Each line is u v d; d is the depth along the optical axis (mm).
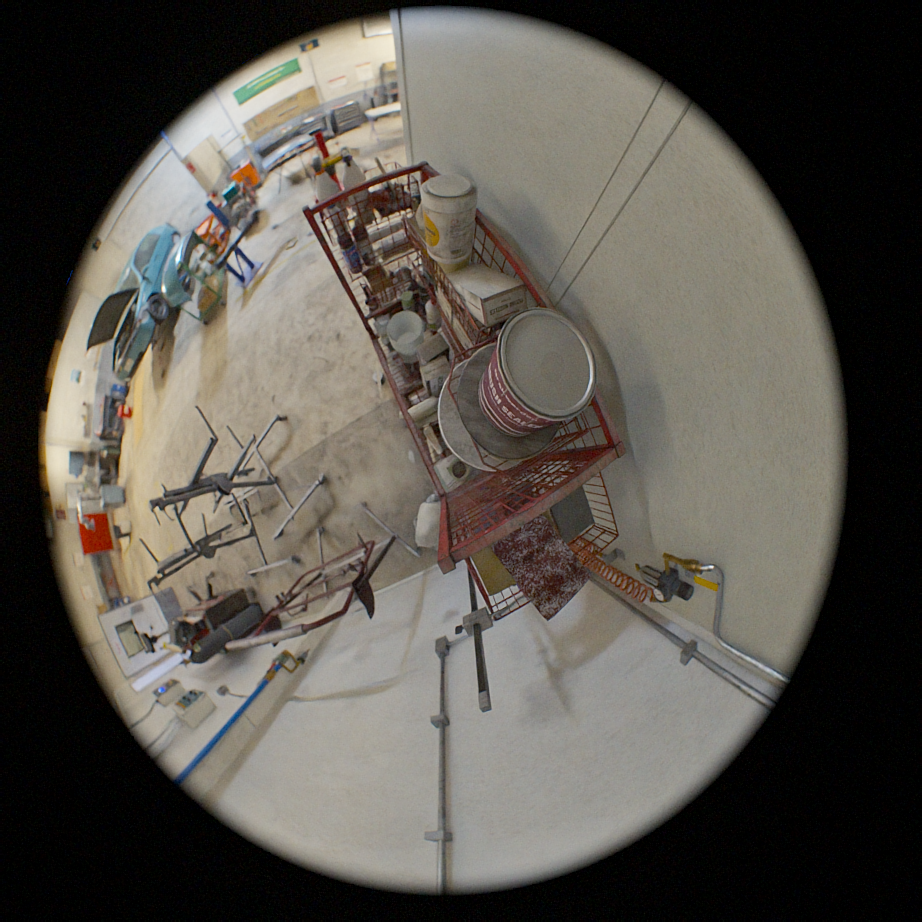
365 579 1185
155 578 691
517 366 307
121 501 2037
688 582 358
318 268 2450
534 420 331
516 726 441
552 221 382
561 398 304
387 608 1758
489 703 242
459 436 553
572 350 307
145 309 1394
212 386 2362
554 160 247
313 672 1083
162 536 2213
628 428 494
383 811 195
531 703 505
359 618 1753
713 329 178
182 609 2129
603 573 799
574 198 286
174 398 2360
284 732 527
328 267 2448
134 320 1303
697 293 178
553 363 306
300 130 1997
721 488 243
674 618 410
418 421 1182
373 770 369
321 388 2348
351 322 2392
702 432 271
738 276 88
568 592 455
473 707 589
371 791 274
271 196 2631
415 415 1141
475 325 551
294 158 2765
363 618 1727
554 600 457
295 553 2244
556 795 157
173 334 2446
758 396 127
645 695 286
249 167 1912
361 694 819
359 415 2331
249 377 2363
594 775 162
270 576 2222
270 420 2330
